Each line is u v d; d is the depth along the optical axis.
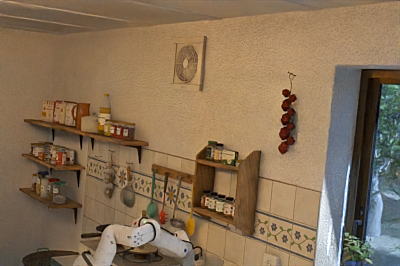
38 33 4.927
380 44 2.265
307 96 2.573
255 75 2.867
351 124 2.547
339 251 2.593
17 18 3.918
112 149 4.071
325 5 2.428
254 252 2.811
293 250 2.597
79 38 4.630
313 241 2.500
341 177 2.547
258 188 2.802
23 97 4.911
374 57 2.285
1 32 4.749
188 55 3.361
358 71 2.539
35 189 4.791
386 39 2.242
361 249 2.402
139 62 3.825
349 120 2.537
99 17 3.466
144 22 3.584
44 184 4.576
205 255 3.136
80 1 2.928
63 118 4.471
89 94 4.441
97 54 4.350
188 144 3.325
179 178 3.277
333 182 2.521
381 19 2.263
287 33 2.692
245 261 2.863
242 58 2.954
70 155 4.485
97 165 4.259
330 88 2.465
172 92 3.480
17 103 4.887
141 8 2.989
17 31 4.823
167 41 3.547
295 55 2.643
